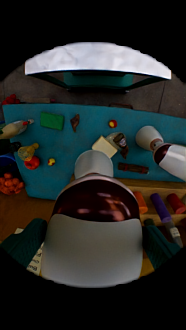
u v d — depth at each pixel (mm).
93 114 443
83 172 195
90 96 1059
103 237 64
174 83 922
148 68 336
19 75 948
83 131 482
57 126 450
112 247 64
